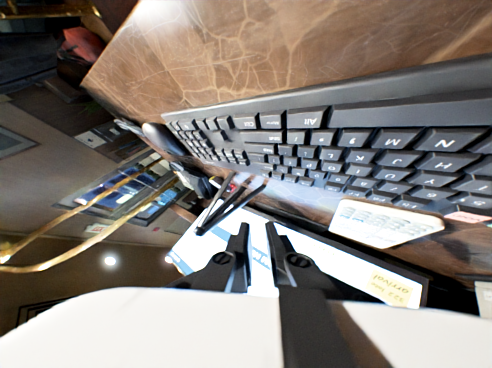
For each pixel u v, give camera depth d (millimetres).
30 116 1519
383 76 63
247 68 99
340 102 79
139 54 136
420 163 84
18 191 1655
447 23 52
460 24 51
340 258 259
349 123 81
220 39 92
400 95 65
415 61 62
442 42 55
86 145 1884
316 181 157
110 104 294
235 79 111
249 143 149
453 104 56
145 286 2088
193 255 367
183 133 202
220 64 106
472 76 52
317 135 99
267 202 370
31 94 1469
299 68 85
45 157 1708
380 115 71
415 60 62
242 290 57
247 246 65
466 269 191
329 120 88
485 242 134
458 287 247
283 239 80
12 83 507
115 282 1868
